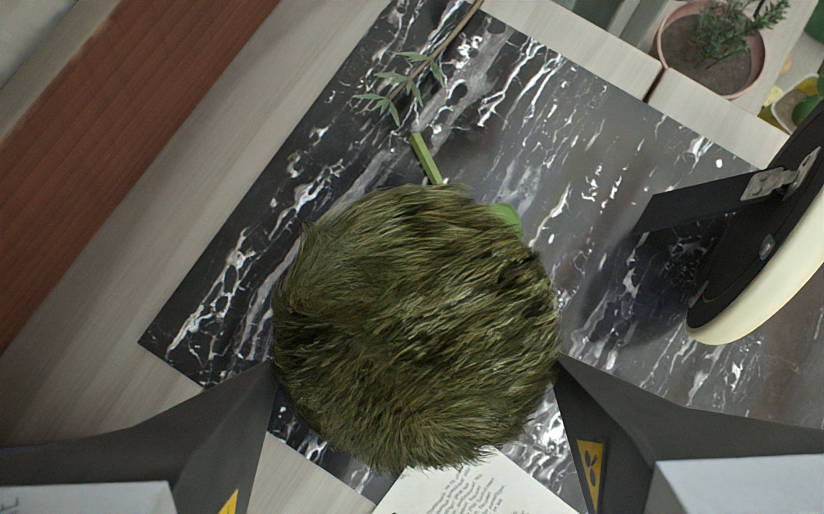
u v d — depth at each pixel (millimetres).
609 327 294
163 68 272
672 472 77
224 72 320
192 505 84
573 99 320
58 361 285
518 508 274
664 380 289
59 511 71
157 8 247
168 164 308
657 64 327
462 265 110
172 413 102
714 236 305
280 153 309
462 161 311
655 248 303
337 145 311
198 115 314
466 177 309
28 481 79
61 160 247
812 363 292
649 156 314
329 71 321
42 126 228
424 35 326
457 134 314
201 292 293
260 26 326
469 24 328
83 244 291
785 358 292
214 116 314
